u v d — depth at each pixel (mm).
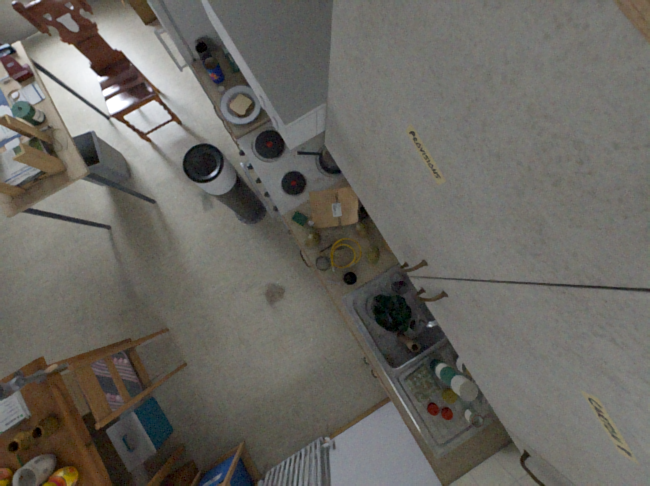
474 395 1013
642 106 168
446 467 1224
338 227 1352
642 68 159
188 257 2240
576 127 206
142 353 2153
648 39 150
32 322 2184
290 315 2183
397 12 302
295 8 677
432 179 417
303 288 2207
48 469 1303
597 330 290
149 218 2279
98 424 1288
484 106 267
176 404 2108
